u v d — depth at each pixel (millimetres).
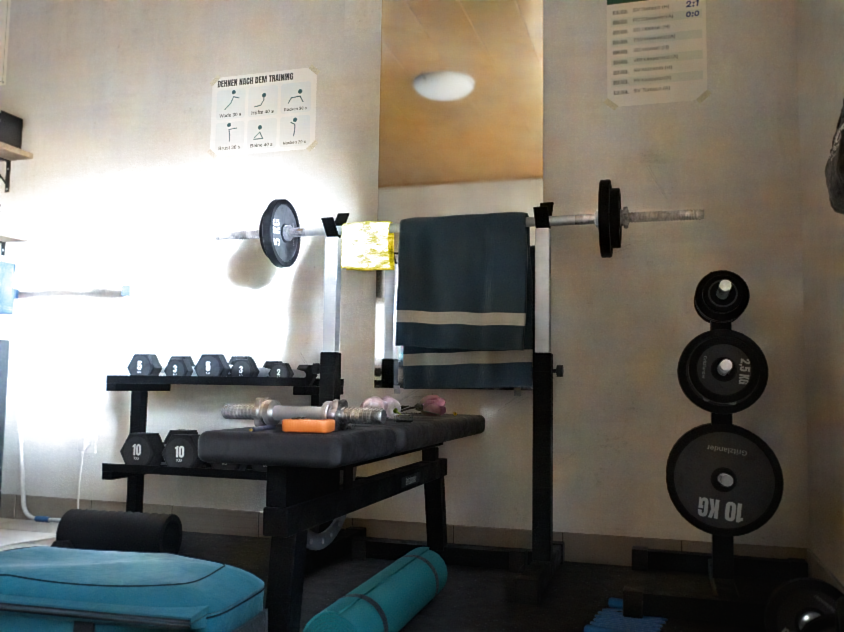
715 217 2410
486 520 2533
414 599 1712
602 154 2526
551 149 2575
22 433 3005
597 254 2503
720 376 1979
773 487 1962
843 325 1801
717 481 2038
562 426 2489
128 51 3098
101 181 3082
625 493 2417
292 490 1411
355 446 1387
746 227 2381
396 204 2709
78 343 3048
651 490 2395
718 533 1979
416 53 2736
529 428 2518
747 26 2430
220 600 1094
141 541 2291
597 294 2493
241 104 2927
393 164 2725
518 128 2607
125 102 3081
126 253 3019
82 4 3185
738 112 2416
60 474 3020
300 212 2819
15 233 3097
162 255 2972
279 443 1346
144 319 2970
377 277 2706
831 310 1929
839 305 1840
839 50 1805
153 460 2530
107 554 1257
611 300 2478
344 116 2802
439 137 2685
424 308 2340
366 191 2752
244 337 2841
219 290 2888
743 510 1974
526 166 2588
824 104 1981
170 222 2974
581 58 2572
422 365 2373
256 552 2495
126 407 2960
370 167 2756
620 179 2502
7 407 3120
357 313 2723
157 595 1065
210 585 1123
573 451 2472
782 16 2403
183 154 2983
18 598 1084
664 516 2378
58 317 3086
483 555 2306
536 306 2244
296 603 1409
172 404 2904
